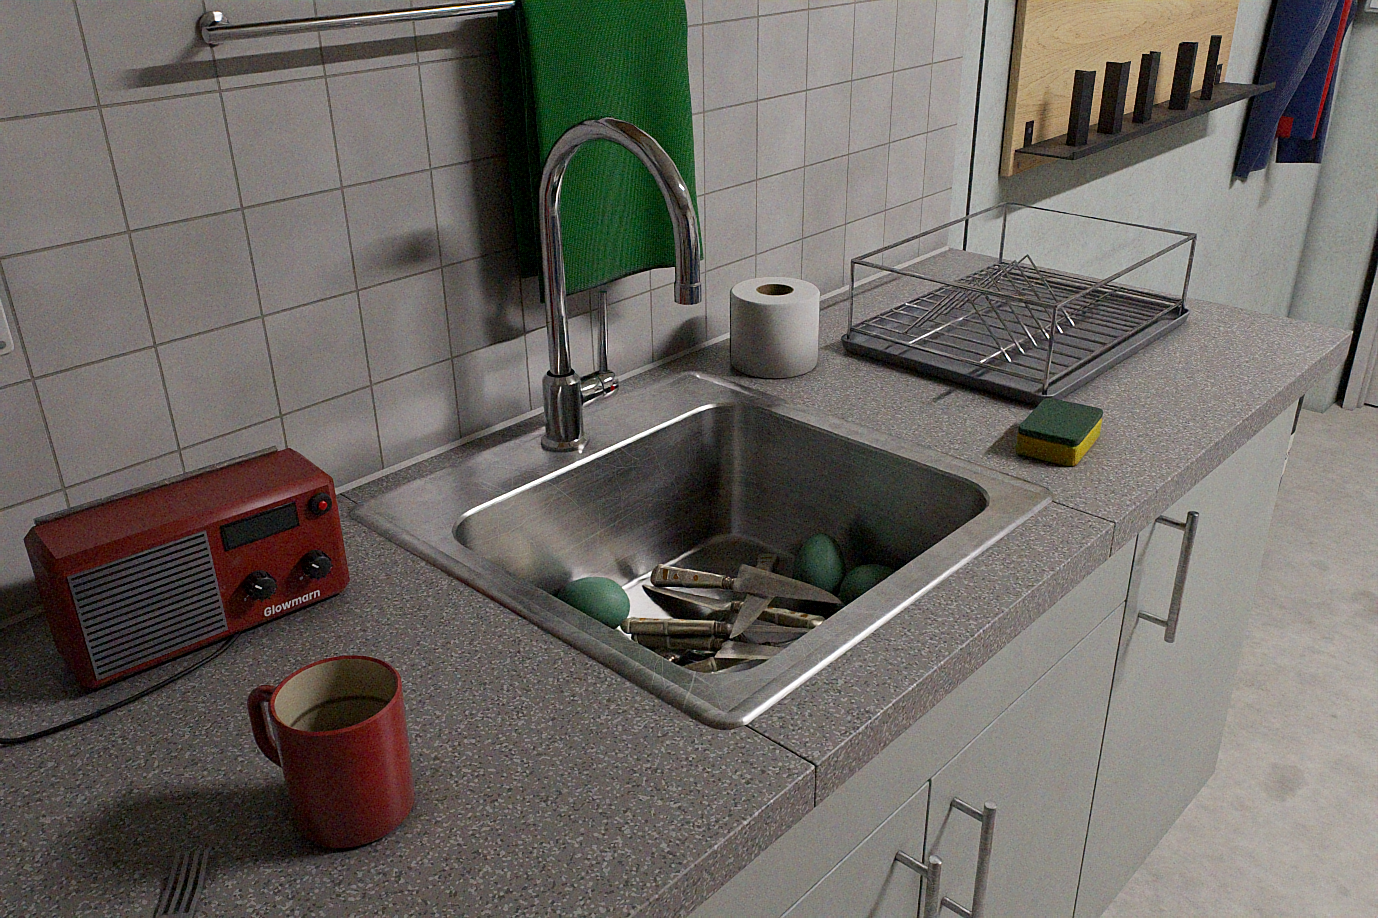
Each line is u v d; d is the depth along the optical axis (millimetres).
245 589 955
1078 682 1302
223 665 943
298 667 938
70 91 918
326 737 717
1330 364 1534
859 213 1735
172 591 917
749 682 907
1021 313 1563
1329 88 2789
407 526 1135
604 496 1292
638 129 1063
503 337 1307
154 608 912
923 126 1791
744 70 1466
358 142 1109
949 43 1777
